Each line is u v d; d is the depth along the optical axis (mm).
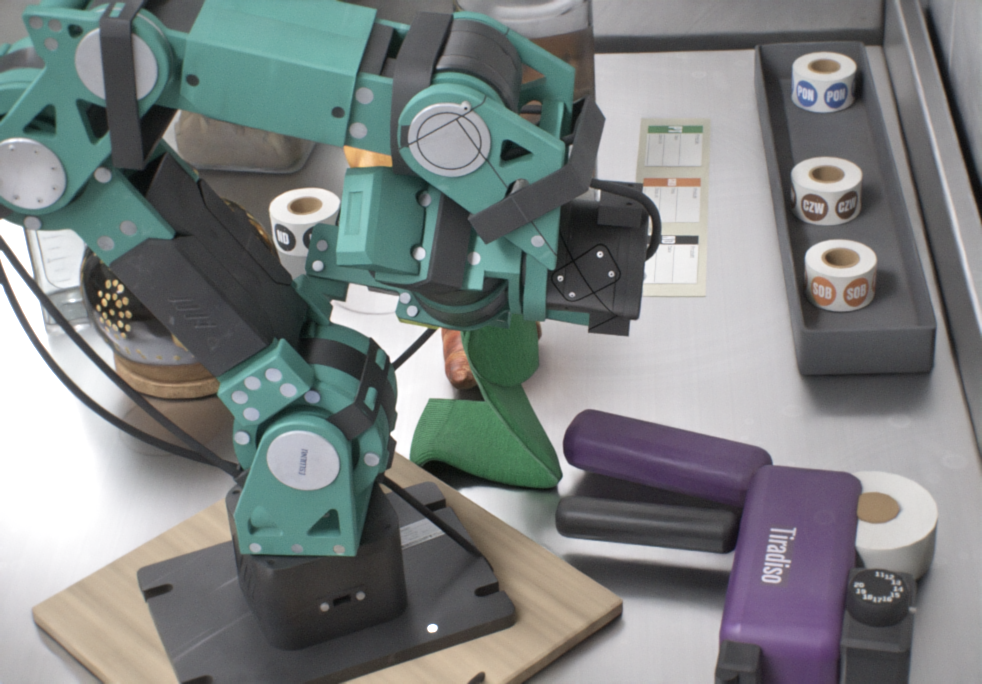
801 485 1129
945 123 1419
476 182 909
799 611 1045
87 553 1181
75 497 1225
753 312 1347
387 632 1082
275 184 1523
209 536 1171
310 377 995
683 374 1294
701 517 1127
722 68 1636
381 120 908
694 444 1174
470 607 1095
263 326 985
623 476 1189
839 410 1253
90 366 1339
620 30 1680
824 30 1670
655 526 1128
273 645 1077
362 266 930
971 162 1437
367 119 908
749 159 1513
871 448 1220
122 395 1310
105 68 891
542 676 1076
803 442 1229
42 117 930
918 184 1462
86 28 885
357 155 1466
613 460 1185
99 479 1239
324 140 912
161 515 1206
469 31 925
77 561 1176
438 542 1141
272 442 1006
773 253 1405
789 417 1250
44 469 1250
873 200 1449
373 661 1067
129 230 957
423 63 894
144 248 957
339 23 926
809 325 1325
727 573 1135
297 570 1046
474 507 1179
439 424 1250
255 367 986
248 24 908
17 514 1215
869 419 1244
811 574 1068
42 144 920
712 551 1128
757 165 1505
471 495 1205
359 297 1389
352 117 908
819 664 1032
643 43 1685
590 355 1317
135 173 996
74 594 1136
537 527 1177
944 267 1344
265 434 1007
